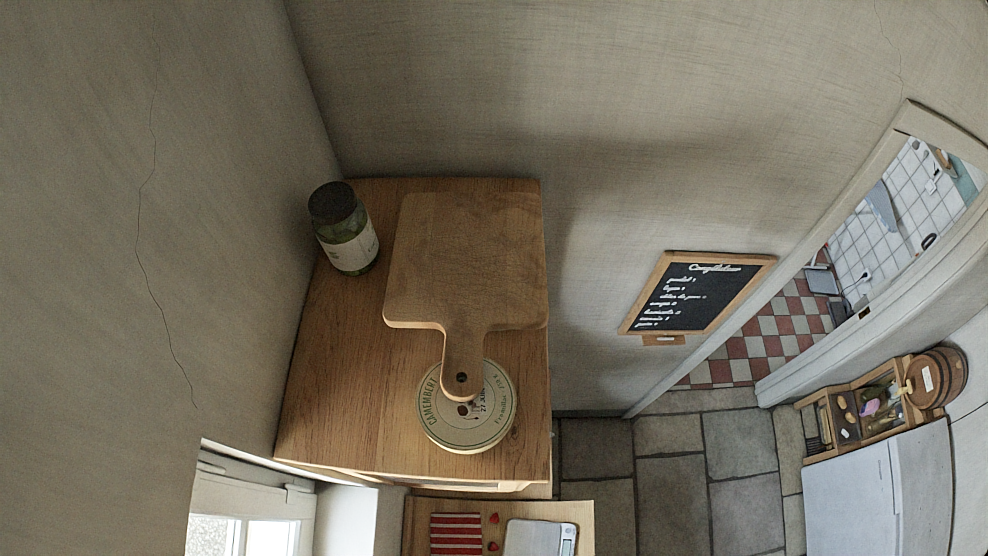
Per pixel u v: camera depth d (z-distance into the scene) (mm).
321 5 438
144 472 244
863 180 601
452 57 512
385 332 547
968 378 1160
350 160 677
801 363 1813
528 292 513
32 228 152
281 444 465
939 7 264
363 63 517
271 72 434
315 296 576
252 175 424
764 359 2353
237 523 525
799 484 1917
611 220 792
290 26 458
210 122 336
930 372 1253
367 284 585
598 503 1978
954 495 1017
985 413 952
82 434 186
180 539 267
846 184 638
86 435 190
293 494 692
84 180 195
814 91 486
